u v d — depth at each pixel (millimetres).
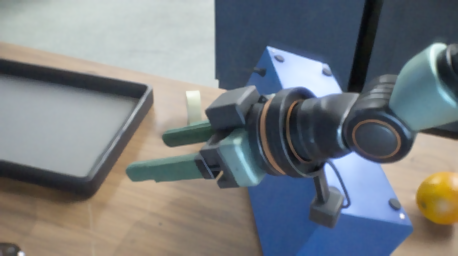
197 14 2827
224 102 398
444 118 297
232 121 395
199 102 740
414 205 662
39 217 640
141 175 464
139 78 872
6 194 668
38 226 629
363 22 2029
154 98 829
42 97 816
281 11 1860
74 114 784
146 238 617
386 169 711
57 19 2767
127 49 2543
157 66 2431
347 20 1794
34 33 2652
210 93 841
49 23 2733
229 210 652
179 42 2599
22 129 756
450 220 607
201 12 2845
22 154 715
